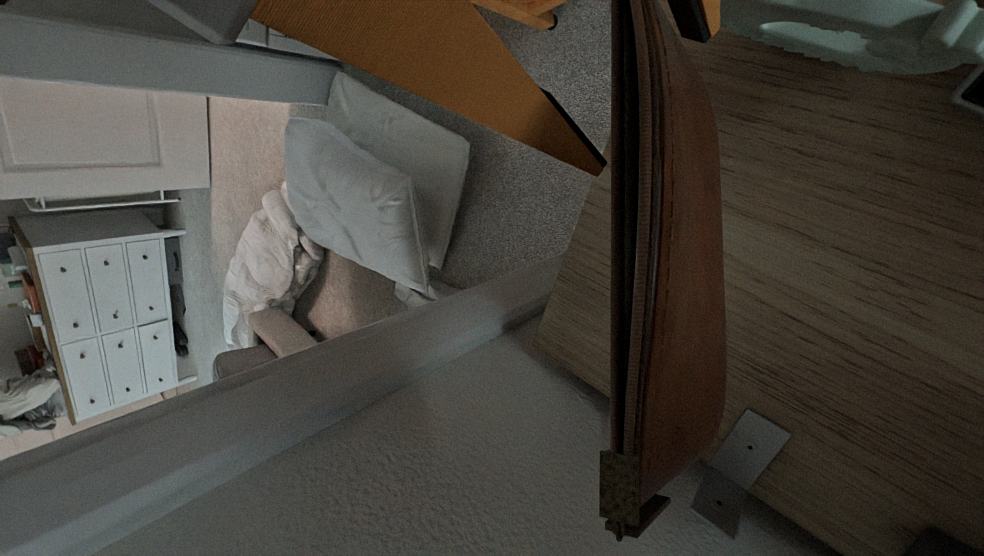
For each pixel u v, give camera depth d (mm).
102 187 2162
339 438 244
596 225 283
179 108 2249
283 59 1449
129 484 181
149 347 3139
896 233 196
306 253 1928
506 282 432
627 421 89
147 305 3006
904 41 126
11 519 160
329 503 211
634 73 130
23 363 2832
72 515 166
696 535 248
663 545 237
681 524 252
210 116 2372
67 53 1063
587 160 115
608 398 336
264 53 1413
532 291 424
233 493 204
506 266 1353
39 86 1840
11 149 1868
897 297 201
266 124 2035
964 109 174
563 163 1159
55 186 2027
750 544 252
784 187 218
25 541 155
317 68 1543
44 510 165
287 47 1281
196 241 2909
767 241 227
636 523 87
